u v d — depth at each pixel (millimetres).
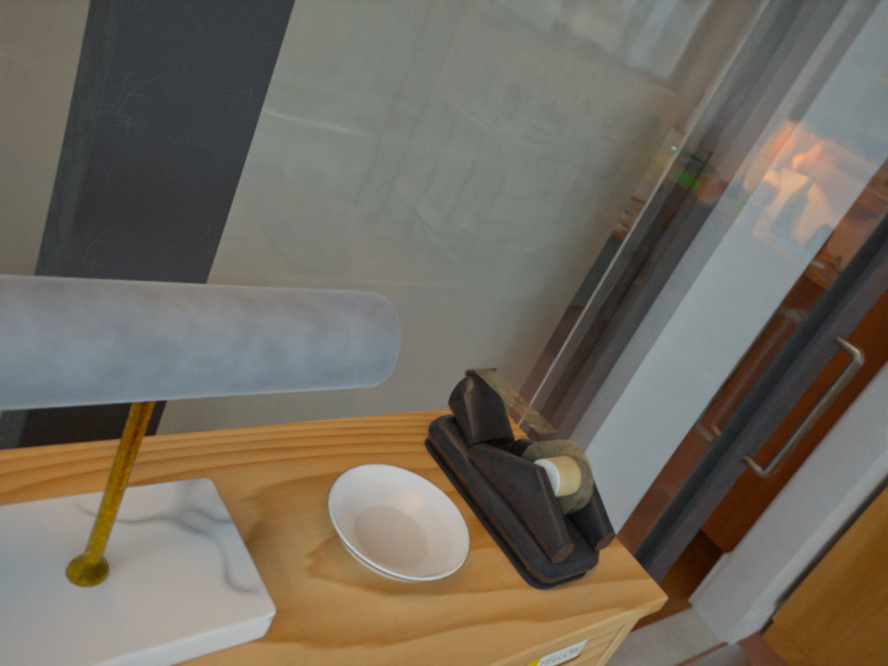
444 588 472
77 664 333
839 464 2152
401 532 488
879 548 2245
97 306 280
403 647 425
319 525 472
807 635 2386
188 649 365
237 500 462
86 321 275
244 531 446
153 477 452
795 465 2408
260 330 317
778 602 2488
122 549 386
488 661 441
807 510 2212
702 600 2439
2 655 326
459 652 438
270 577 427
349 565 456
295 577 434
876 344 2250
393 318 364
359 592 443
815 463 2197
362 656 410
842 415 2313
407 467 551
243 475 481
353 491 491
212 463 479
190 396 315
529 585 505
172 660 363
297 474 500
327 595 432
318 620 417
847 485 2138
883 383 2076
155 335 289
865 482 2165
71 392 278
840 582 2318
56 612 348
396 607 445
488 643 452
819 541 2297
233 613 381
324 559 452
